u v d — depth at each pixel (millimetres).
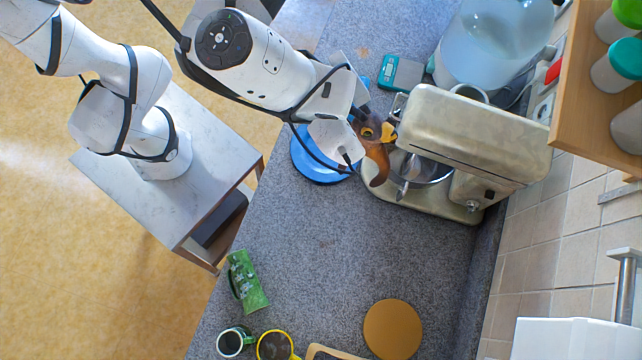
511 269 896
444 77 1162
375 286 1038
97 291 1782
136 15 2225
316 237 1064
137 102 827
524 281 830
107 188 1131
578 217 728
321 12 2330
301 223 1072
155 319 1767
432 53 1269
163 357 1724
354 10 1295
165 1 2268
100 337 1728
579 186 761
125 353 1717
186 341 1750
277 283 1020
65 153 1958
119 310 1766
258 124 2086
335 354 824
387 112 1193
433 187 1094
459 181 1014
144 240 1864
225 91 518
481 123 808
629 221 607
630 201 617
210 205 1140
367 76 1225
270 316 995
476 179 918
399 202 1079
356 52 1248
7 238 1819
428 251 1076
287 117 529
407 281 1048
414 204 1076
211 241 1637
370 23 1285
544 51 1044
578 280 669
